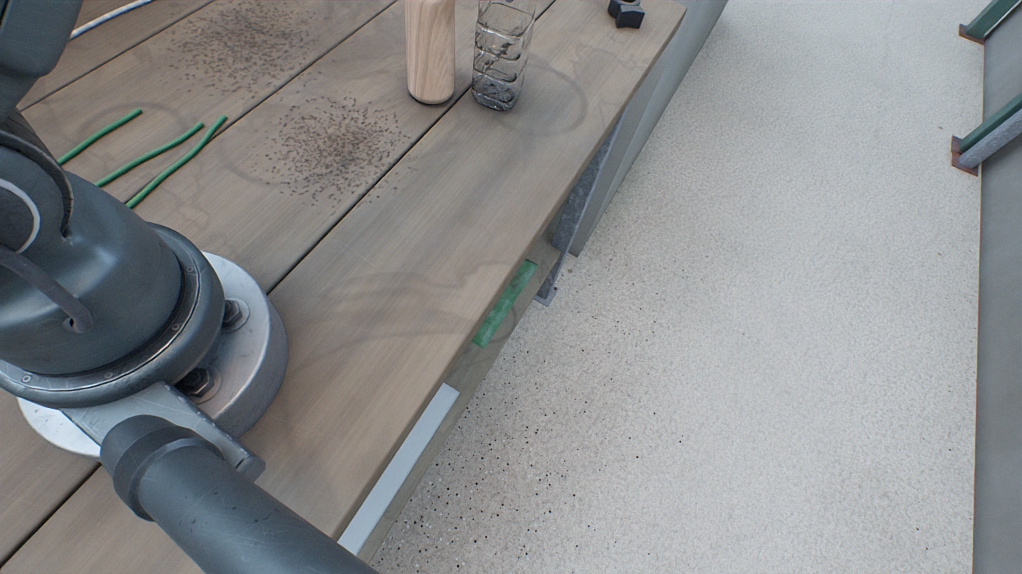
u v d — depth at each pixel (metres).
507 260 0.430
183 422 0.249
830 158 1.784
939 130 1.950
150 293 0.240
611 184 1.161
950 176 1.817
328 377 0.360
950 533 1.164
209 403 0.296
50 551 0.289
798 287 1.473
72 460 0.313
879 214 1.671
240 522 0.138
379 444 0.341
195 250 0.286
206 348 0.278
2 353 0.212
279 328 0.349
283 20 0.552
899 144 1.874
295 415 0.344
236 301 0.322
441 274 0.414
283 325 0.371
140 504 0.164
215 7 0.548
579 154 0.505
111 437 0.184
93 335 0.223
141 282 0.232
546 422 1.176
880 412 1.300
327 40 0.544
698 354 1.318
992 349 1.390
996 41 2.240
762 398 1.277
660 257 1.464
